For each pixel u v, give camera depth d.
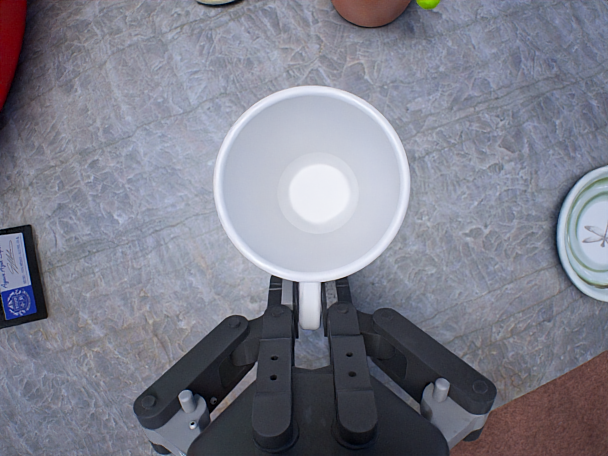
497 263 0.266
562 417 0.961
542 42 0.258
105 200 0.286
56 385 0.294
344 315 0.163
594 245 0.251
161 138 0.281
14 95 0.291
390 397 0.127
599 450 0.954
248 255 0.169
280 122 0.191
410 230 0.270
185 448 0.119
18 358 0.297
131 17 0.281
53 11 0.286
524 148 0.262
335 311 0.166
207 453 0.111
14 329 0.296
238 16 0.274
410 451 0.109
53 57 0.287
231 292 0.280
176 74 0.279
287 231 0.237
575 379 0.956
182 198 0.281
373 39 0.268
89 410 0.293
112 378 0.290
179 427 0.126
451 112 0.265
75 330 0.291
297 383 0.134
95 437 0.293
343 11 0.250
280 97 0.167
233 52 0.275
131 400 0.289
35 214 0.291
